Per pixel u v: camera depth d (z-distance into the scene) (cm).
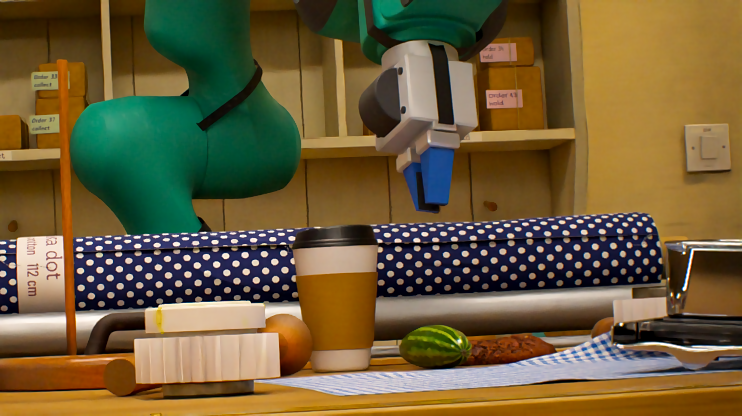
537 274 167.4
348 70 328.8
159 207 195.8
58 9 316.7
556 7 319.9
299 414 78.6
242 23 197.3
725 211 340.6
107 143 194.0
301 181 326.9
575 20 312.8
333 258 140.3
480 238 167.7
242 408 85.9
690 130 340.2
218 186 200.2
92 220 324.2
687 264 103.8
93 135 194.8
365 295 141.1
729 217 340.6
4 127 307.2
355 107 328.4
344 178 327.4
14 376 126.4
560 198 323.4
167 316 101.9
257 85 200.0
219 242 166.7
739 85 342.5
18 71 325.2
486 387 95.4
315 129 327.7
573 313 164.7
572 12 312.8
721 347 98.2
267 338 103.1
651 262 168.0
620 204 339.5
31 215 323.6
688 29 342.7
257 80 199.4
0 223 323.1
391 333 164.0
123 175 195.0
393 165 328.1
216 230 325.4
